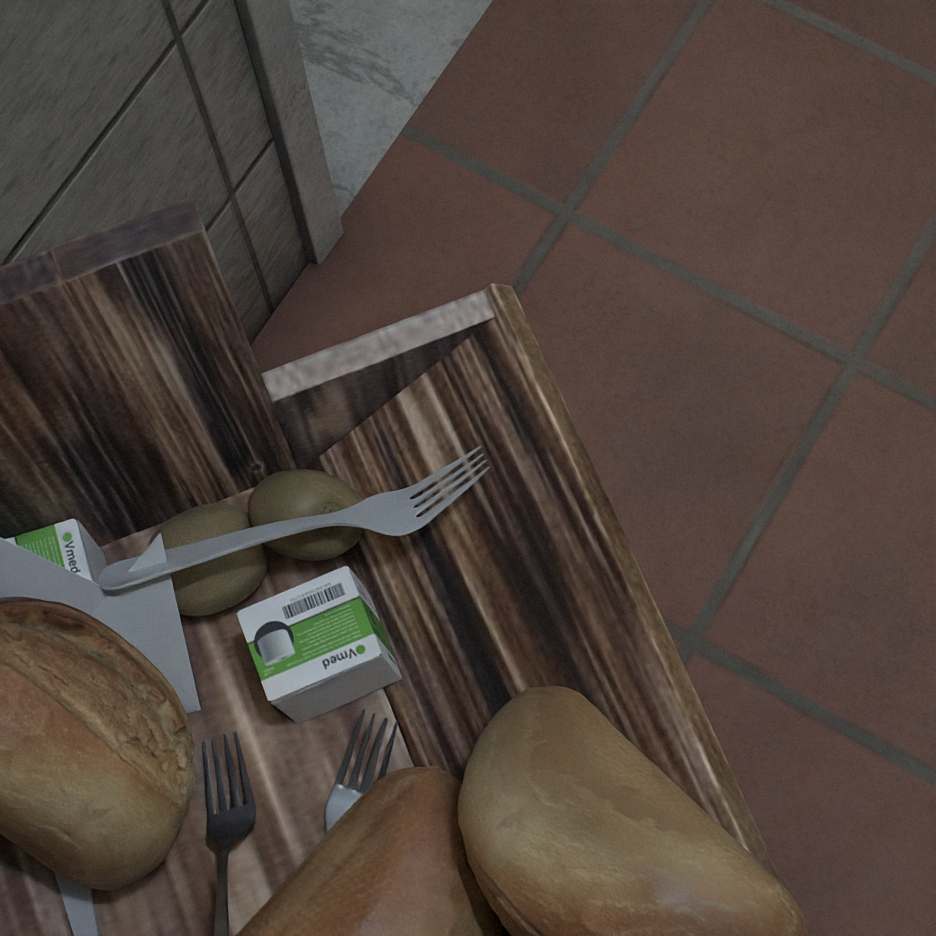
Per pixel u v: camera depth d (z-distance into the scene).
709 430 1.086
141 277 0.620
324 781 0.780
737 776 1.016
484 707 0.760
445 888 0.674
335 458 0.817
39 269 0.605
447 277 1.126
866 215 1.130
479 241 1.134
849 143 1.147
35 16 0.727
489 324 0.762
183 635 0.767
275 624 0.751
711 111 1.159
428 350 0.765
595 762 0.638
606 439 1.086
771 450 1.080
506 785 0.638
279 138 0.989
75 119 0.794
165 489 0.790
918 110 1.154
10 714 0.662
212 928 0.760
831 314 1.108
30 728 0.664
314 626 0.749
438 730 0.776
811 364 1.098
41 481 0.735
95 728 0.680
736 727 1.025
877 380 1.093
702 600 1.051
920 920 0.986
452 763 0.770
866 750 1.018
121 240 0.608
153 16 0.810
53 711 0.670
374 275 1.128
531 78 1.172
